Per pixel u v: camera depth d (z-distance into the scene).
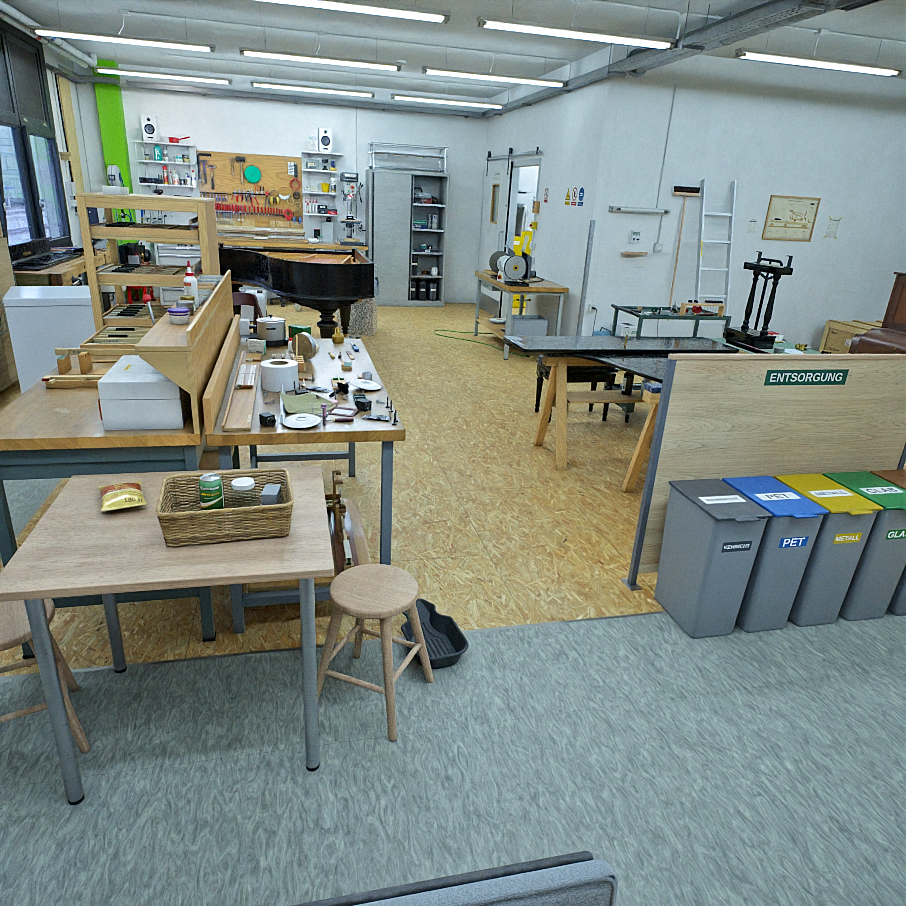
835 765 2.143
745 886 1.742
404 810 1.901
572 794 1.984
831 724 2.316
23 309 4.546
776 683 2.503
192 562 1.700
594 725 2.251
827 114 6.889
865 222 7.462
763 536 2.638
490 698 2.346
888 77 6.890
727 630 2.755
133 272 3.725
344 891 1.672
